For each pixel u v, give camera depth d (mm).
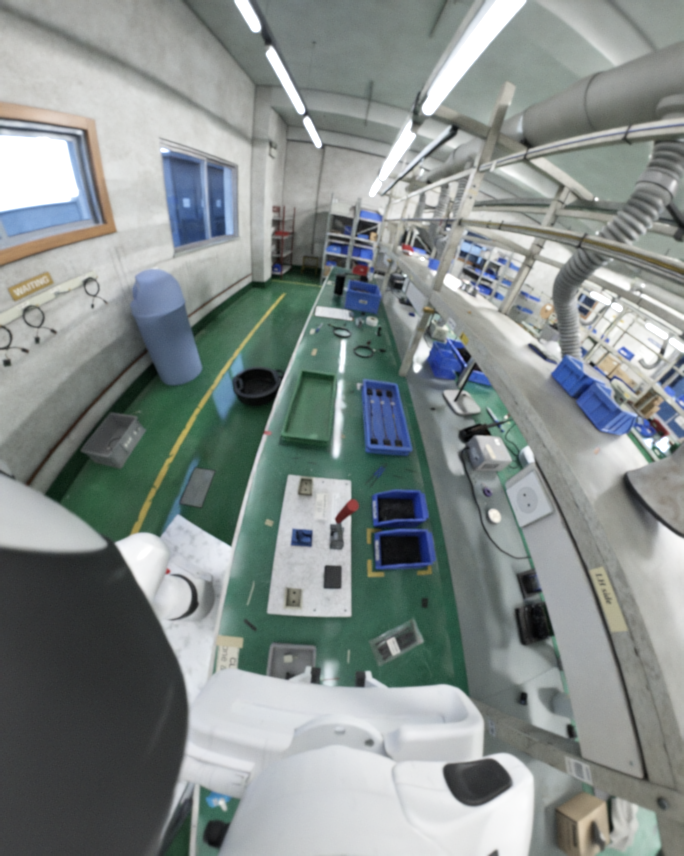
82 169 610
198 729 58
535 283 5633
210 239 2297
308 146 3361
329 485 722
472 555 652
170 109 879
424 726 74
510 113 1377
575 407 453
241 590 468
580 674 169
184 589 414
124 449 1260
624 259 203
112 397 1393
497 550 674
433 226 1463
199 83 934
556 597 254
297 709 91
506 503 820
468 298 1007
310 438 793
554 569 275
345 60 1149
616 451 367
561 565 265
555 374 539
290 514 629
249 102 1679
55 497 882
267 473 716
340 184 4034
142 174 1005
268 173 2658
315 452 815
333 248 4336
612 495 268
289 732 71
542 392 452
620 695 112
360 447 874
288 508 640
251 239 3359
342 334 1497
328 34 811
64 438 963
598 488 273
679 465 210
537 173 2405
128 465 1262
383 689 121
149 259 1449
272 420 873
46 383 815
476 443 907
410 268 1276
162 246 1544
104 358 1255
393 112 1998
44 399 813
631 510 253
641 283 2047
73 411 1037
